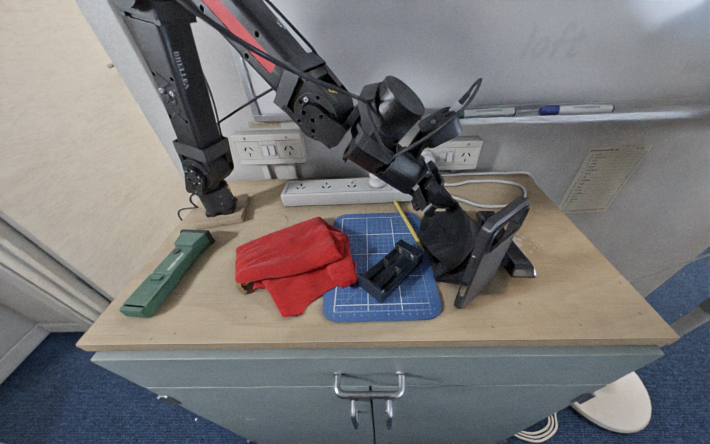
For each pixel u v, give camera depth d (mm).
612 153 622
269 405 507
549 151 620
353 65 491
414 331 341
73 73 1083
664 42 465
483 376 388
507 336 331
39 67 978
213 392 450
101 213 1201
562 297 371
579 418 926
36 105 971
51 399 1038
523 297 373
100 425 965
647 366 1045
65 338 1234
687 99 525
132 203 1346
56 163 1034
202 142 416
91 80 1149
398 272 391
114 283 1265
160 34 309
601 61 485
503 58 483
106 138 1215
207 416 573
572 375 383
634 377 993
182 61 342
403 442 795
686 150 617
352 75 503
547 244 451
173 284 408
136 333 354
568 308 357
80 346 347
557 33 457
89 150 1147
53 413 1000
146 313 364
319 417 574
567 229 478
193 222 537
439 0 428
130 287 415
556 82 509
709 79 505
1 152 886
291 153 592
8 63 898
